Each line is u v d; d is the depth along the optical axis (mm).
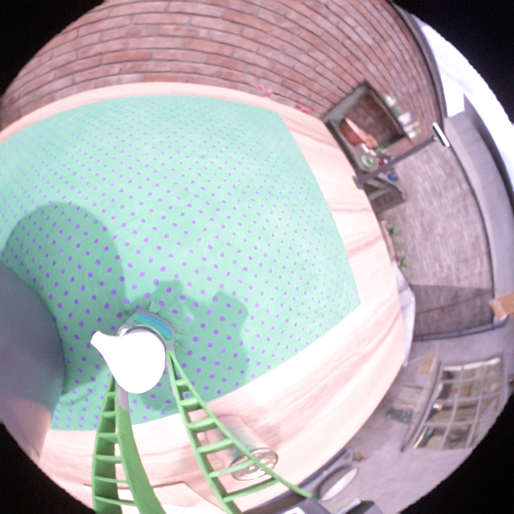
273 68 623
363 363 420
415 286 2186
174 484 127
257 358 288
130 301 223
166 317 243
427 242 1908
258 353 292
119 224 240
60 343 141
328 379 347
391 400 1254
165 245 268
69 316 171
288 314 339
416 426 643
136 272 238
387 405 1218
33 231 154
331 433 312
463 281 1373
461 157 1341
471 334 1065
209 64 535
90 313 190
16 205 129
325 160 583
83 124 219
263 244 352
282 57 545
